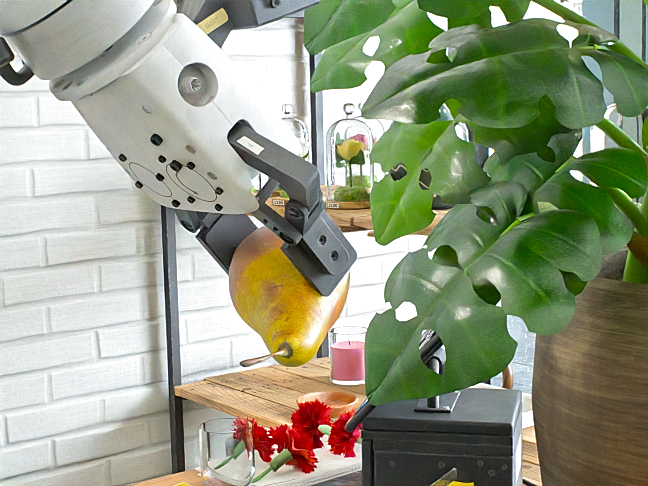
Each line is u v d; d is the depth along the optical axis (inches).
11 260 80.44
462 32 35.02
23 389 81.74
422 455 44.71
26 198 80.81
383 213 39.47
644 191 32.69
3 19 20.46
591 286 36.16
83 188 83.34
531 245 32.57
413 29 36.87
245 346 93.56
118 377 86.50
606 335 34.82
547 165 34.97
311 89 38.86
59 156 82.04
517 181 35.25
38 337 82.26
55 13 20.17
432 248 35.16
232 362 92.94
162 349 88.79
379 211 39.64
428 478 44.77
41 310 82.09
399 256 103.41
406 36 36.86
